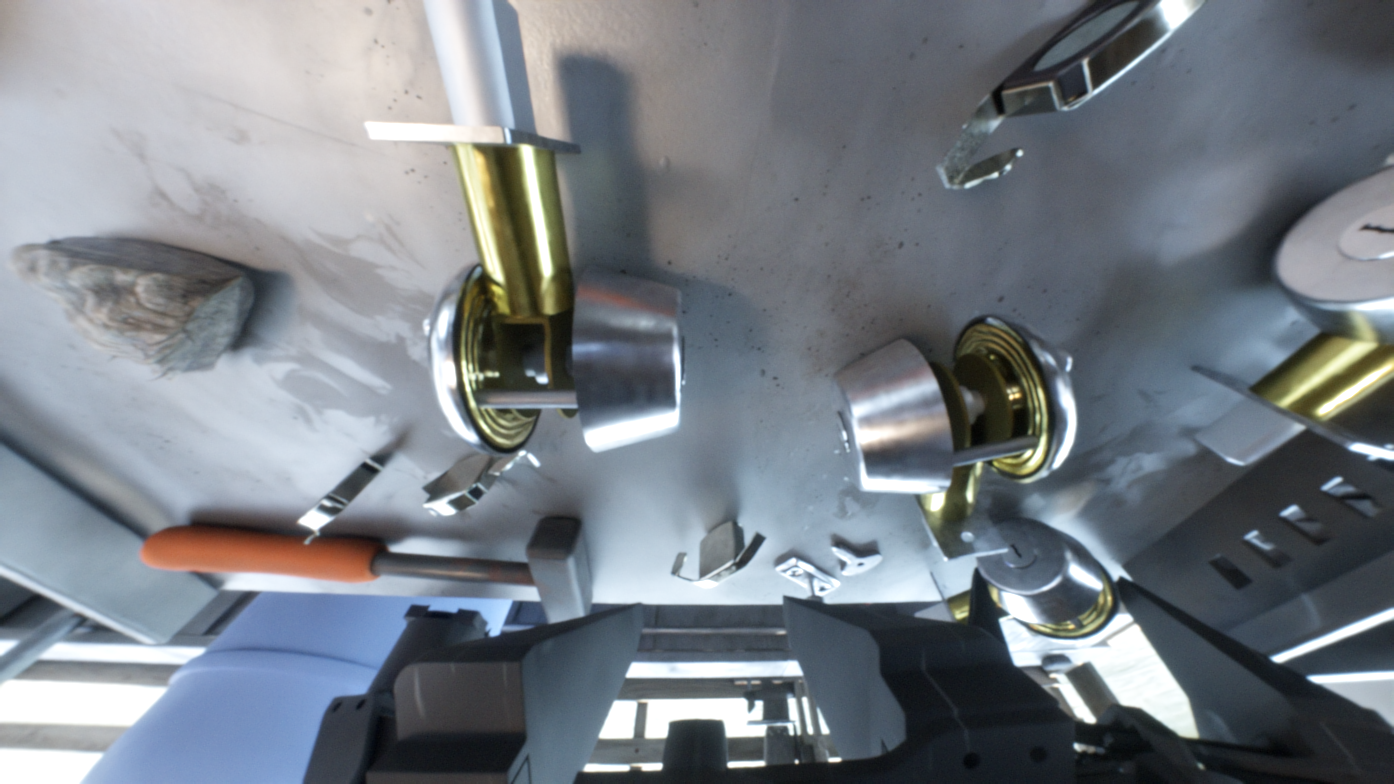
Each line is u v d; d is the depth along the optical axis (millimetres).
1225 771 130
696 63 98
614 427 103
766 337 149
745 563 194
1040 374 104
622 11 91
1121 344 154
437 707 73
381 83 98
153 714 466
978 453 114
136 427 166
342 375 153
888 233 126
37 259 100
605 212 120
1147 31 74
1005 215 123
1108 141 110
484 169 78
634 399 99
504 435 113
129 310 107
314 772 185
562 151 94
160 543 193
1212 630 158
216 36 90
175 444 173
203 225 116
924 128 108
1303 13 92
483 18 66
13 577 175
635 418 103
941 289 138
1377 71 100
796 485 202
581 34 94
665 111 104
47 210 112
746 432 178
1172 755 123
